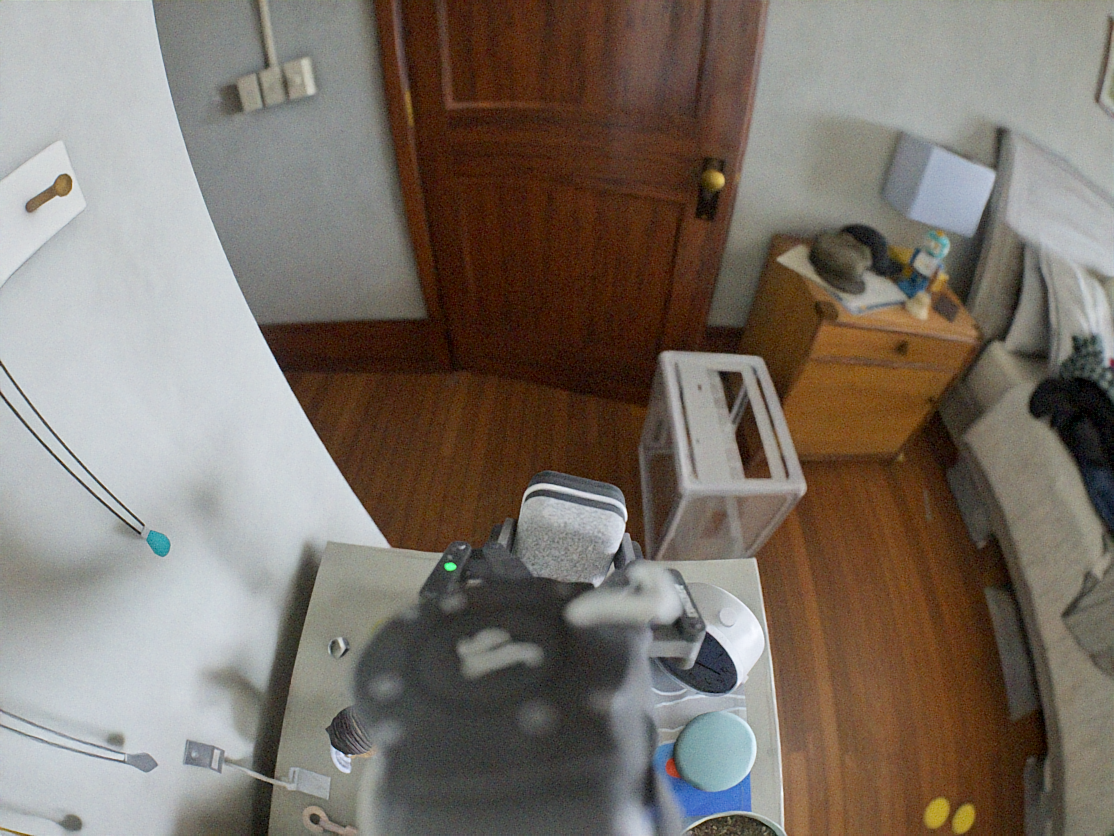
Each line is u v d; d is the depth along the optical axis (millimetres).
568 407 1750
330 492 533
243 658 323
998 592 1093
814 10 799
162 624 232
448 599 99
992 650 983
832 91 971
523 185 1226
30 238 116
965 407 1314
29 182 104
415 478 1528
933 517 1374
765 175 1210
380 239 1430
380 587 431
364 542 630
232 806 238
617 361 1606
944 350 1097
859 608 1180
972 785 685
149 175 209
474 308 1622
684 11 762
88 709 137
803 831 746
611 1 786
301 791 278
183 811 179
